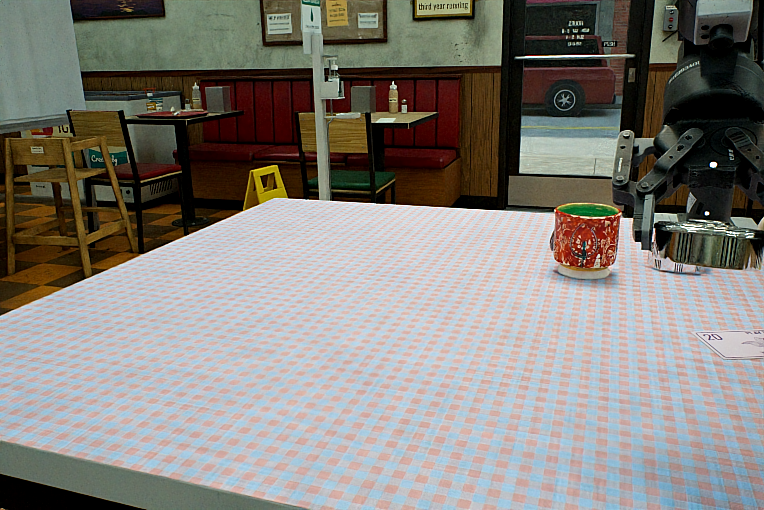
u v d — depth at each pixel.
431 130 4.621
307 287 0.845
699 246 0.441
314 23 2.866
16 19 3.622
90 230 3.979
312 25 2.848
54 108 3.916
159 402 0.569
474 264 0.924
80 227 3.403
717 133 0.494
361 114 3.201
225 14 4.998
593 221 0.821
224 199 4.871
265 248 1.021
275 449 0.497
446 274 0.884
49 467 0.507
